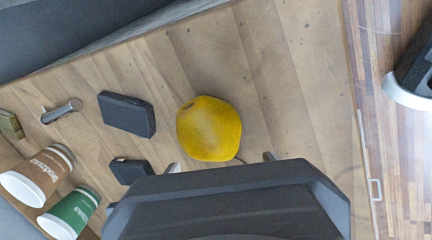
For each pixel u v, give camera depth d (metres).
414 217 1.428
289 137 0.277
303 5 0.200
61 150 0.443
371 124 1.204
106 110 0.330
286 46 0.223
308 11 0.201
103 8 0.757
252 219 0.099
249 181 0.123
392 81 0.943
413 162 1.242
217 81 0.267
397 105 1.114
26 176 0.390
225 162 0.334
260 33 0.224
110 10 0.778
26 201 0.431
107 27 0.762
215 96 0.279
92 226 0.631
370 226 0.312
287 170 0.129
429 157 1.200
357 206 0.300
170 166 0.197
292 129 0.269
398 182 1.334
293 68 0.232
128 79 0.308
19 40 0.562
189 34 0.247
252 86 0.257
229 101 0.277
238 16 0.222
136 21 0.785
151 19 0.591
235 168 0.139
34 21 0.592
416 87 0.850
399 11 0.925
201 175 0.136
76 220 0.461
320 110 0.246
